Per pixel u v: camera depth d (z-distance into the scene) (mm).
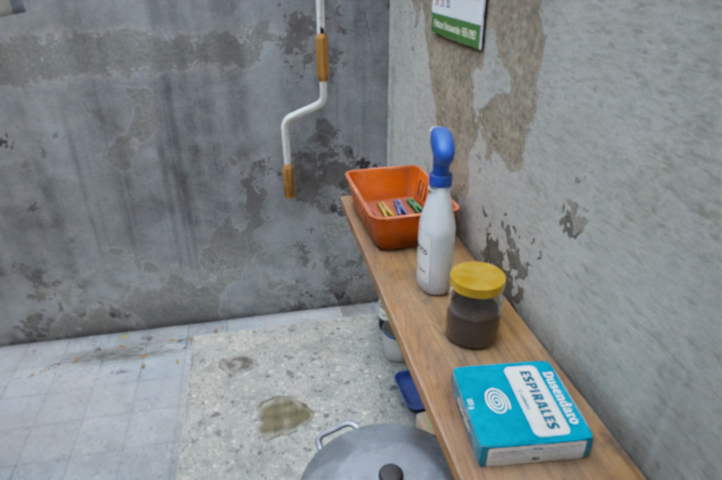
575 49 597
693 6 432
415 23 1151
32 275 2541
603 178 571
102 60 2170
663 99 475
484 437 553
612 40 534
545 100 670
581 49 586
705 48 425
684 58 447
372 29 2329
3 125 2208
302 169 2568
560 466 558
